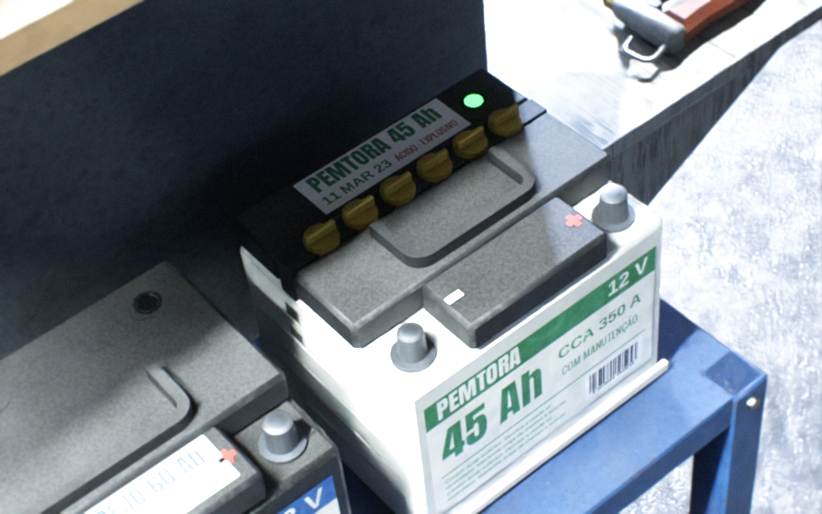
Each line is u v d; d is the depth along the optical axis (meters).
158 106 1.006
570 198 0.982
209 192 1.079
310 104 1.097
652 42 1.274
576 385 1.016
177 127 1.027
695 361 1.090
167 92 1.004
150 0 0.955
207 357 0.902
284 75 1.065
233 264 1.136
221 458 0.850
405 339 0.899
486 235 0.949
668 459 1.048
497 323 0.914
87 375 0.901
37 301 1.029
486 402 0.953
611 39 1.295
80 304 1.056
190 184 1.063
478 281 0.923
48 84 0.939
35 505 0.829
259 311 1.031
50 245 1.010
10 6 0.638
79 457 0.860
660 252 0.994
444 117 1.027
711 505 1.167
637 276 0.991
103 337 0.920
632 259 0.976
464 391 0.930
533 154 0.995
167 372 0.897
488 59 1.292
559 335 0.967
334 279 0.935
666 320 1.118
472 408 0.947
